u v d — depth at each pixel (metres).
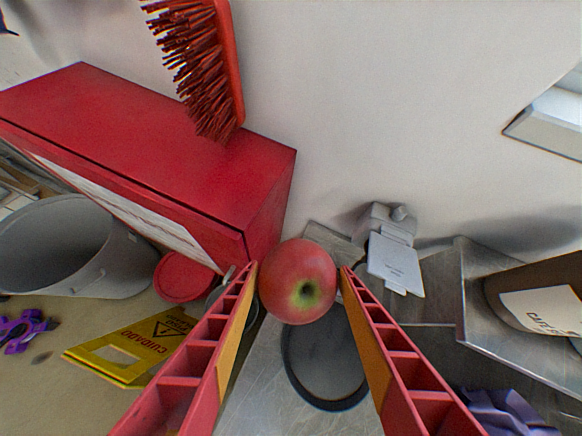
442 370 0.368
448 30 0.141
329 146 0.261
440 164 0.219
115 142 0.249
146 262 1.057
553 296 0.180
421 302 0.302
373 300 0.117
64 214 0.907
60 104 0.271
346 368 0.337
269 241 0.410
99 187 0.278
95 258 0.735
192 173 0.241
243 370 0.329
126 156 0.241
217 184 0.237
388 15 0.147
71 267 1.011
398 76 0.173
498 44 0.136
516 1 0.121
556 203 0.201
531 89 0.147
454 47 0.146
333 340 0.355
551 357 0.215
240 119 0.238
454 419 0.066
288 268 0.134
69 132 0.248
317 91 0.211
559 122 0.152
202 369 0.086
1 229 0.758
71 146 0.237
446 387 0.070
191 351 0.083
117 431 0.055
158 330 0.795
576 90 0.187
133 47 0.264
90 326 1.033
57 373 0.928
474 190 0.226
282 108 0.245
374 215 0.286
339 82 0.196
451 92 0.167
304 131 0.258
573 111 0.163
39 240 0.873
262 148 0.279
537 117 0.154
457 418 0.065
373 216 0.285
